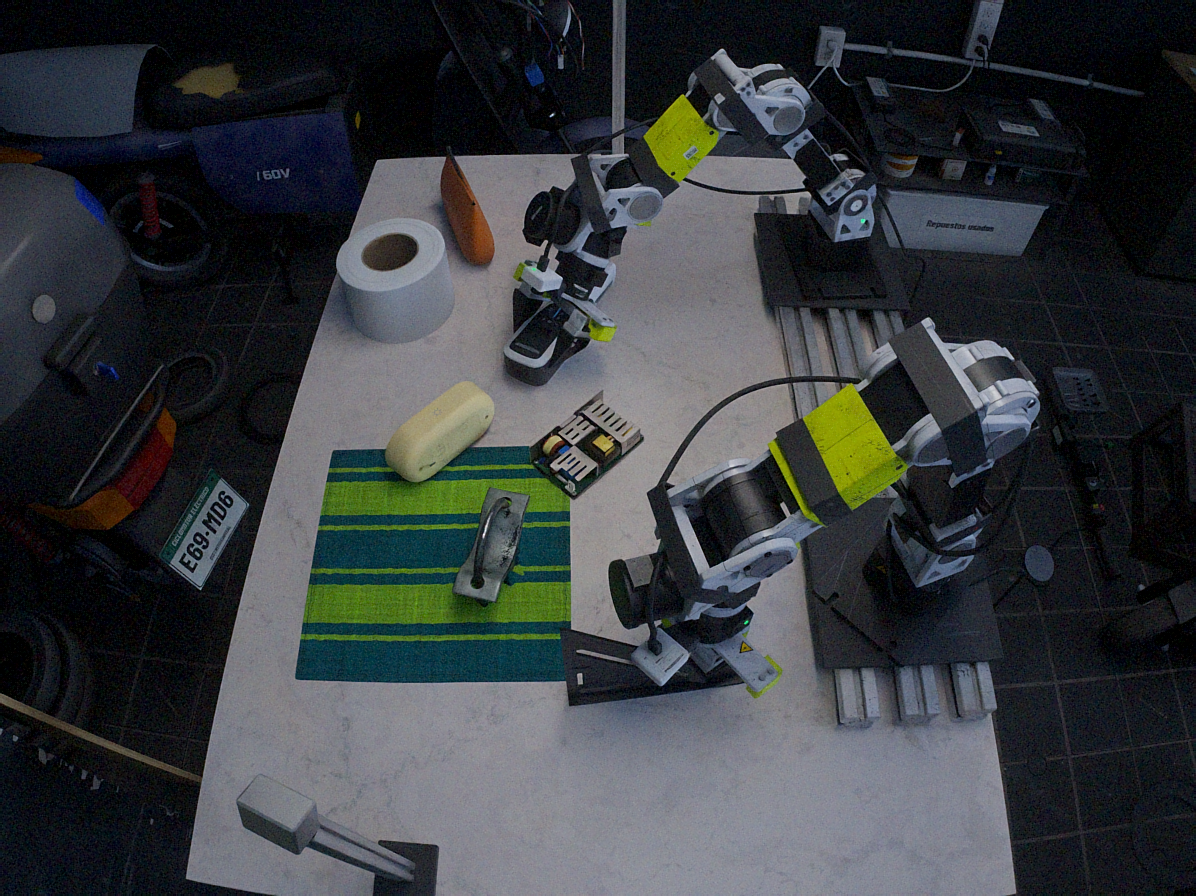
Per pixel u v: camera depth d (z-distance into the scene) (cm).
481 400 95.0
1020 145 190.7
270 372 202.6
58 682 138.6
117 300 91.0
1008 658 152.9
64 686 139.3
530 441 99.7
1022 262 225.7
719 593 57.3
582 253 95.8
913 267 223.2
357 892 68.5
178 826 118.3
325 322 112.9
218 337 211.0
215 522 121.2
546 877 69.8
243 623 85.4
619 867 70.3
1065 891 123.2
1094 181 239.4
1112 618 156.4
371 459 98.4
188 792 138.8
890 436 51.2
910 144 198.0
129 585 165.9
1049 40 199.5
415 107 236.0
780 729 77.9
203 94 159.6
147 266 211.3
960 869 68.1
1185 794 130.6
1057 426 177.7
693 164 88.4
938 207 214.0
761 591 87.2
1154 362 201.7
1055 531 170.3
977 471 58.7
